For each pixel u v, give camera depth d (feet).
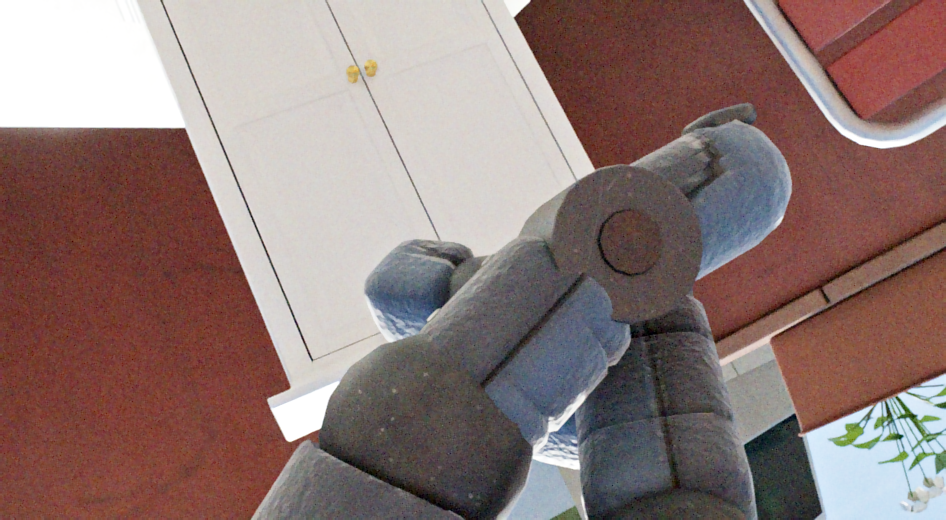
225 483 3.111
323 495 0.282
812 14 2.531
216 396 3.257
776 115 4.532
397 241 0.833
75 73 1.176
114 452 2.901
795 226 4.519
